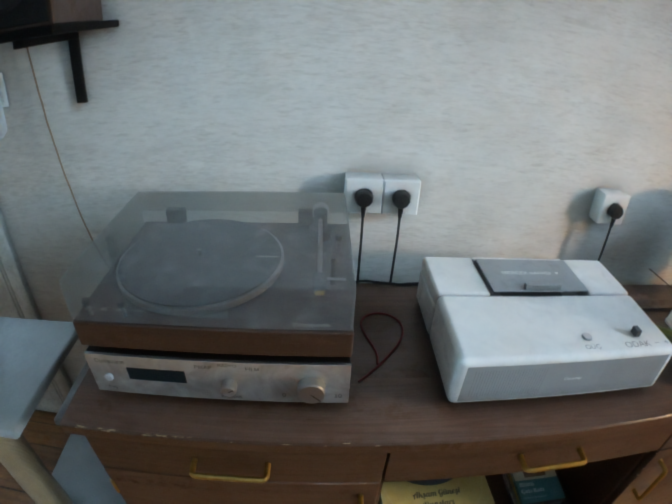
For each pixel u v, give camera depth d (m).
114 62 0.783
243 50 0.786
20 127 0.841
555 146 0.895
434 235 1.016
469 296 0.757
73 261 1.039
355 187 0.902
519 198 0.965
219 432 0.619
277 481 0.711
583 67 0.796
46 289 1.088
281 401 0.664
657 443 0.714
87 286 1.083
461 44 0.783
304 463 0.672
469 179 0.940
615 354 0.625
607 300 0.750
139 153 0.893
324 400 0.664
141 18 0.740
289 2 0.740
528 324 0.687
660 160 0.904
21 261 1.037
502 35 0.770
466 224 1.001
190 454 0.661
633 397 0.675
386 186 0.901
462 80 0.822
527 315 0.709
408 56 0.798
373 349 0.795
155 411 0.643
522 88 0.827
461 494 1.053
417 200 0.919
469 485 1.076
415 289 0.968
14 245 1.009
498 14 0.748
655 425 0.640
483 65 0.804
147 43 0.768
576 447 0.687
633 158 0.904
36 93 0.803
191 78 0.812
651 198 0.961
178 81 0.814
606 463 0.894
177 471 0.693
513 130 0.877
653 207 0.975
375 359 0.772
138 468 0.694
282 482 0.710
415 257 1.048
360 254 0.974
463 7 0.743
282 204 0.968
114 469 0.701
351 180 0.893
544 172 0.929
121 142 0.877
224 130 0.873
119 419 0.622
